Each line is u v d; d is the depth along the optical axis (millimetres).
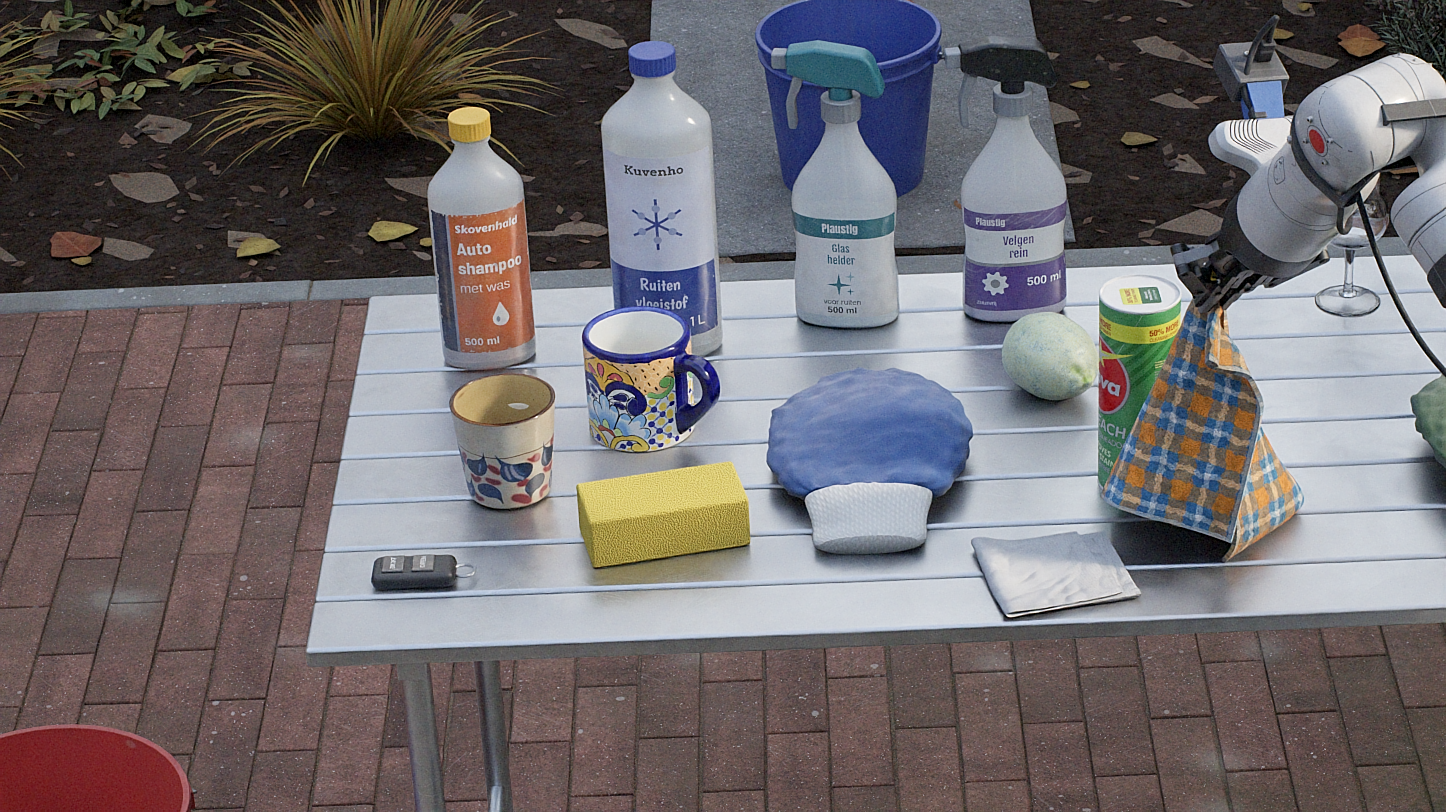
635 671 4027
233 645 4111
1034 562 2840
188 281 4918
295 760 3905
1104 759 3832
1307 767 3800
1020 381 3054
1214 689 3937
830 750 3880
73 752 3541
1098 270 3276
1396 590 2786
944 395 3009
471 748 3911
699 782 3841
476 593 2851
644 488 2890
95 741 3531
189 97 5456
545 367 3168
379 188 5143
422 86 5130
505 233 3103
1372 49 5383
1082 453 2992
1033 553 2852
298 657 4083
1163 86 5320
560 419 3085
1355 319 3172
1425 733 3844
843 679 3992
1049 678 3973
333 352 4724
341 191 5140
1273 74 2620
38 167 5263
